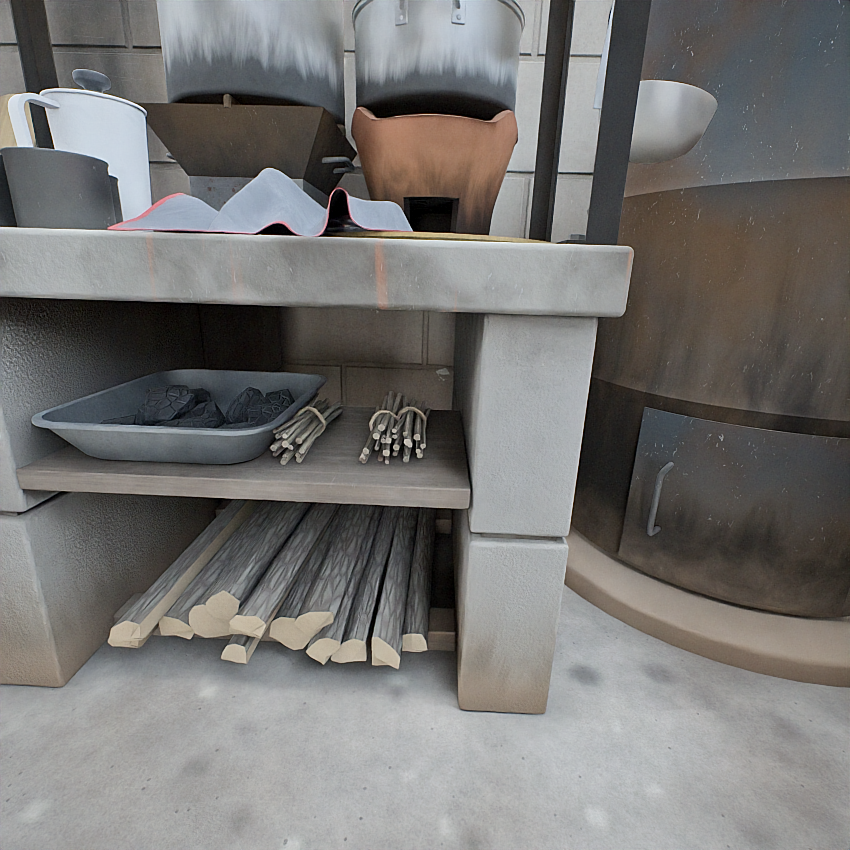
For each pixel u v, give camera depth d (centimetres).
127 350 64.7
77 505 56.8
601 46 105.6
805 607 63.2
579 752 50.3
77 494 56.7
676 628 65.0
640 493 70.2
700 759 49.9
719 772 48.7
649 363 67.1
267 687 56.9
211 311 87.9
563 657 62.8
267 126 80.3
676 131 40.7
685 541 67.0
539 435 44.8
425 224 106.7
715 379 61.2
